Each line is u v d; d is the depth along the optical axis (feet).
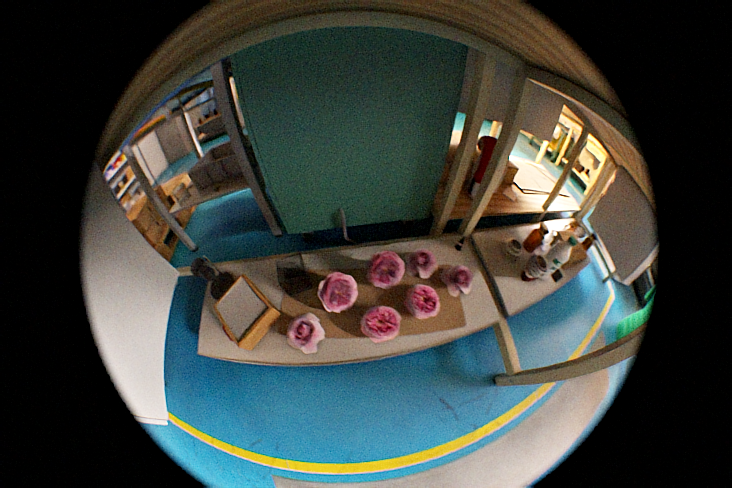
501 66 1.006
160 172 5.964
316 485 0.650
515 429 0.889
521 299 1.546
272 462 0.782
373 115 1.250
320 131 1.291
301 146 1.361
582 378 0.889
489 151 1.705
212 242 2.599
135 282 0.597
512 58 0.497
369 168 1.666
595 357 0.323
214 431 0.824
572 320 1.605
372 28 0.643
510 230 2.161
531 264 1.476
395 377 1.567
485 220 2.911
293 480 0.649
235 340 1.143
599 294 1.713
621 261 0.946
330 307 1.449
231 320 1.269
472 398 1.325
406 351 1.348
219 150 2.387
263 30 0.348
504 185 2.711
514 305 1.515
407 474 0.798
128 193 3.222
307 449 0.999
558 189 1.935
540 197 2.629
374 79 1.000
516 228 2.190
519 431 0.844
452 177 1.718
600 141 0.763
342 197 1.896
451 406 1.308
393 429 1.203
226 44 0.320
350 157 1.540
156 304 0.811
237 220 2.911
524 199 2.508
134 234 0.628
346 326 1.475
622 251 0.925
